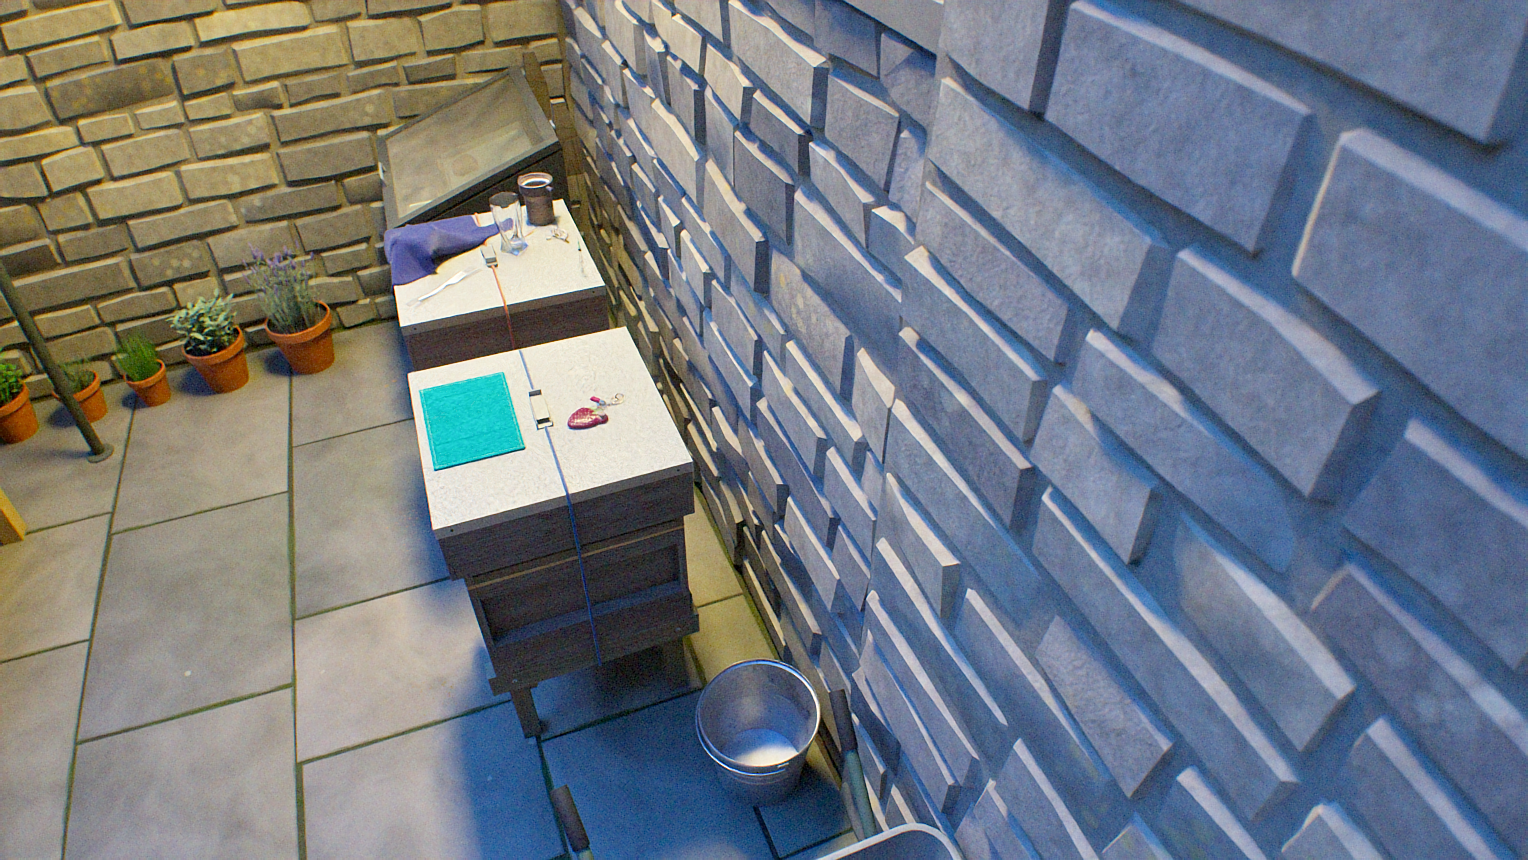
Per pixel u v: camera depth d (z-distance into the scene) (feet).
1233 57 2.131
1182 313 2.448
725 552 8.980
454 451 5.860
